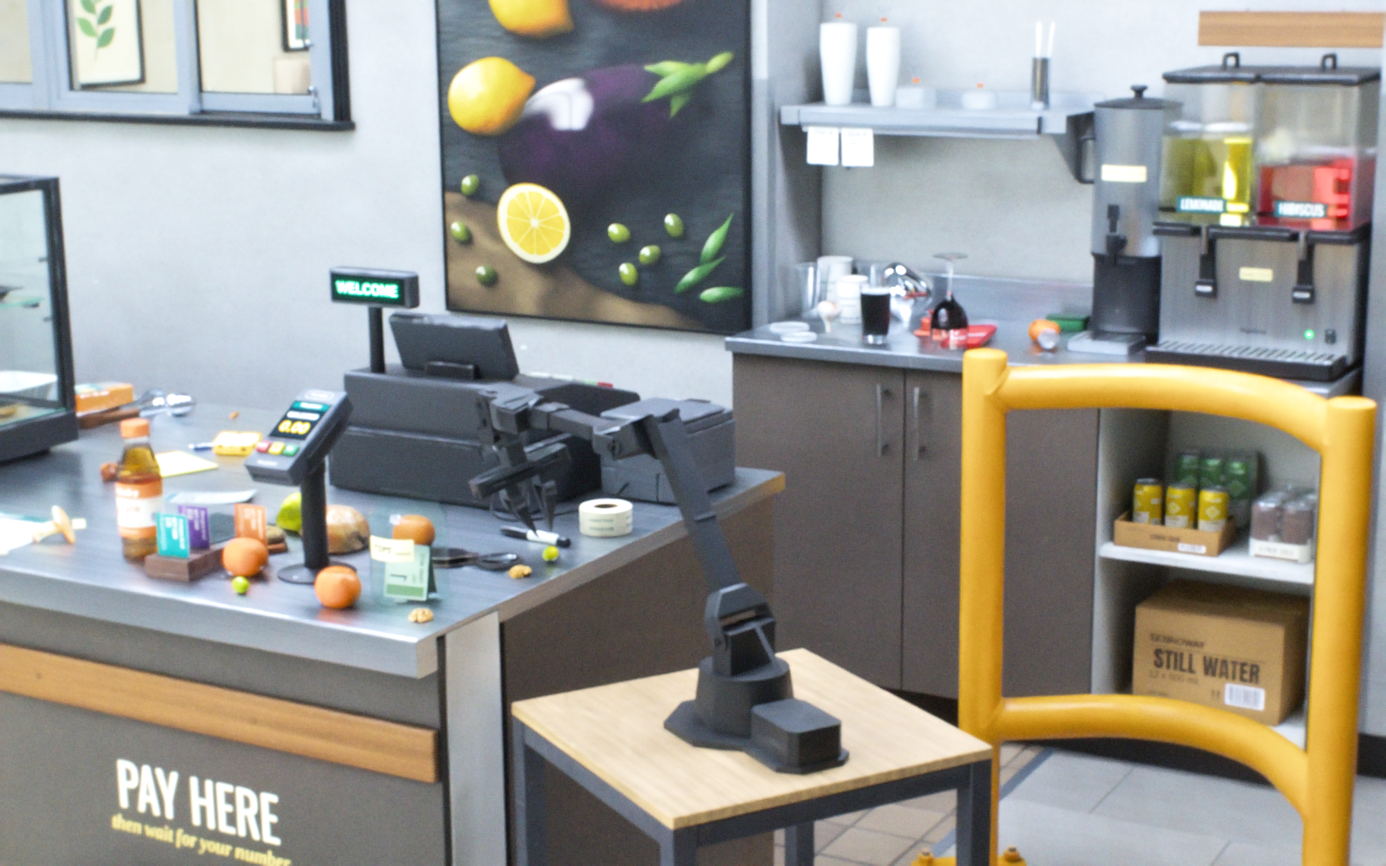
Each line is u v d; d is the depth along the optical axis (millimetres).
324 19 5833
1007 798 4714
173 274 6262
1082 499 4772
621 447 2936
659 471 3539
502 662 3061
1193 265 4724
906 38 5324
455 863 2999
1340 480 3523
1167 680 4890
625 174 5421
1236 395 3867
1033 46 5169
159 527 3167
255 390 6195
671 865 2625
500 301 5686
